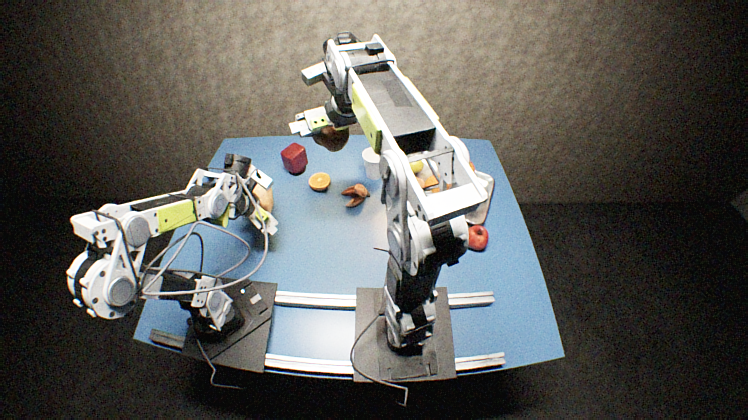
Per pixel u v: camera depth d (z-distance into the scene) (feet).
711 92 3.232
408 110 0.928
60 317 3.683
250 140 3.539
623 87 3.566
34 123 3.764
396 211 0.869
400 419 3.330
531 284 2.193
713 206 6.177
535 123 4.391
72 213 5.685
